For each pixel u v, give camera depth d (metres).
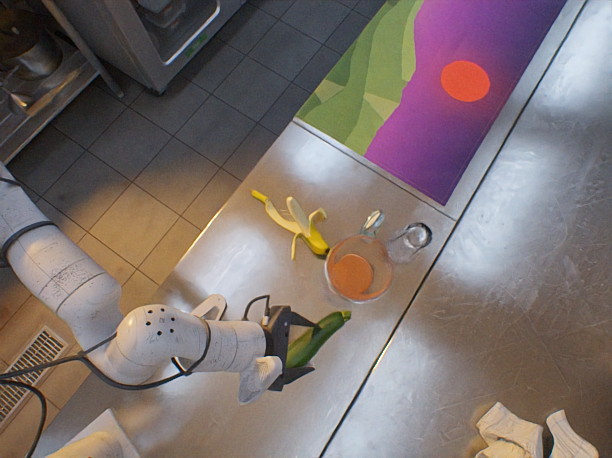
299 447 0.628
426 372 0.667
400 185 0.774
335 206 0.758
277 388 0.547
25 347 1.413
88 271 0.398
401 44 0.881
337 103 0.829
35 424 1.337
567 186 0.781
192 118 1.721
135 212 1.581
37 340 1.421
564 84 0.857
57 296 0.378
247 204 0.755
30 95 1.492
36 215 0.429
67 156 1.652
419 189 0.771
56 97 1.511
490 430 0.613
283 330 0.568
